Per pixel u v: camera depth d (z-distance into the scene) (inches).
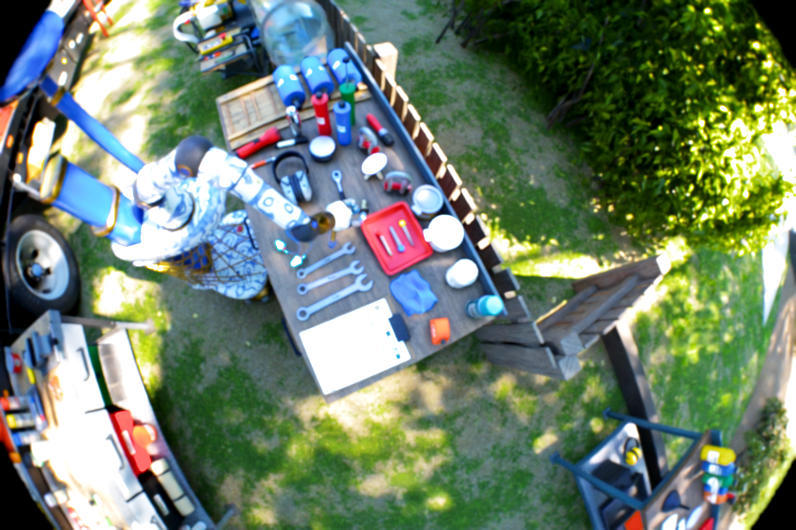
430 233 36.55
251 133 39.76
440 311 37.75
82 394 28.30
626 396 66.14
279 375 59.73
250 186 22.81
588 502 50.34
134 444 39.23
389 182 38.13
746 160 33.44
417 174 41.70
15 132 27.97
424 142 46.74
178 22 49.21
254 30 78.45
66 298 47.63
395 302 37.33
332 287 36.80
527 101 85.64
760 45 18.07
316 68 39.49
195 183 34.11
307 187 36.28
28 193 38.37
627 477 44.87
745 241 48.18
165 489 37.92
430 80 82.24
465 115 80.73
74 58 54.79
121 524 21.46
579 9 48.13
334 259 37.61
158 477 38.37
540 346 44.66
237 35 53.99
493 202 74.90
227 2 51.60
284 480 54.14
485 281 37.57
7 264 27.80
